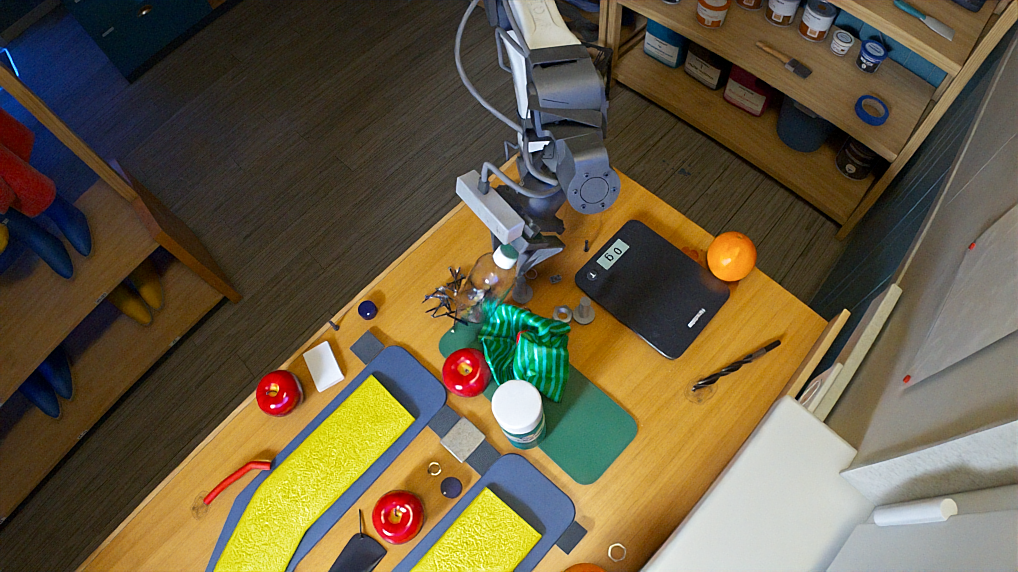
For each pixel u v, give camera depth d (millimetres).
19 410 1786
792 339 819
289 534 752
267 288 2009
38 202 1177
